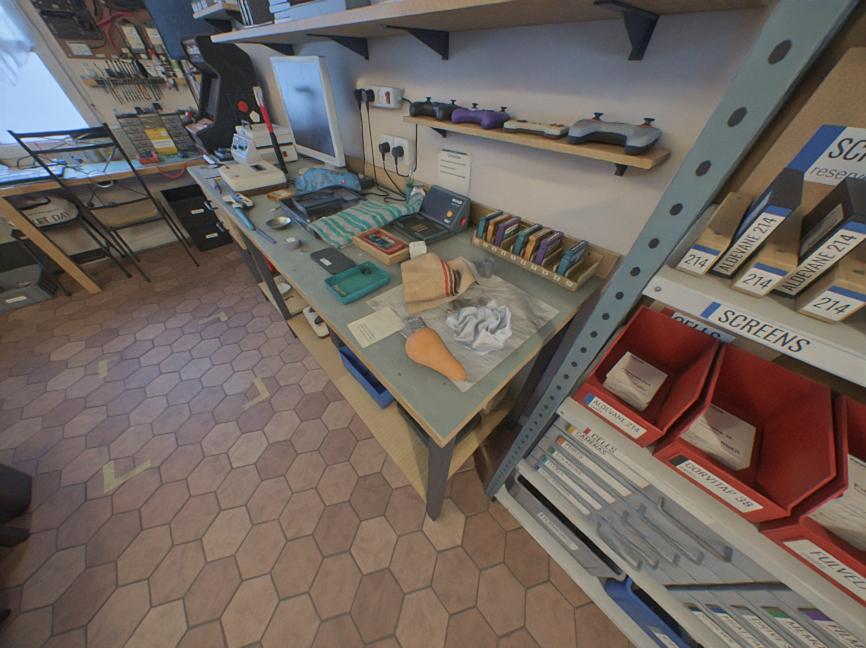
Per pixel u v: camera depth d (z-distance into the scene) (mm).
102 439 1255
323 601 885
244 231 896
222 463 1185
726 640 530
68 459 1191
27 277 2083
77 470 1159
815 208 336
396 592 901
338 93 1180
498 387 469
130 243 2441
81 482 1128
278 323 1825
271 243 810
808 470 374
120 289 2078
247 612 865
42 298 1949
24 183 1609
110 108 2011
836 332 252
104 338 1710
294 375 1523
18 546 977
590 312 794
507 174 783
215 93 1614
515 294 640
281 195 1056
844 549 380
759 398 511
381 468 1180
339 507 1072
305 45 1192
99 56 1864
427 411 423
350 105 1159
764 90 207
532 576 933
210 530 1016
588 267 699
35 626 839
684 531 448
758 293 284
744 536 392
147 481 1131
